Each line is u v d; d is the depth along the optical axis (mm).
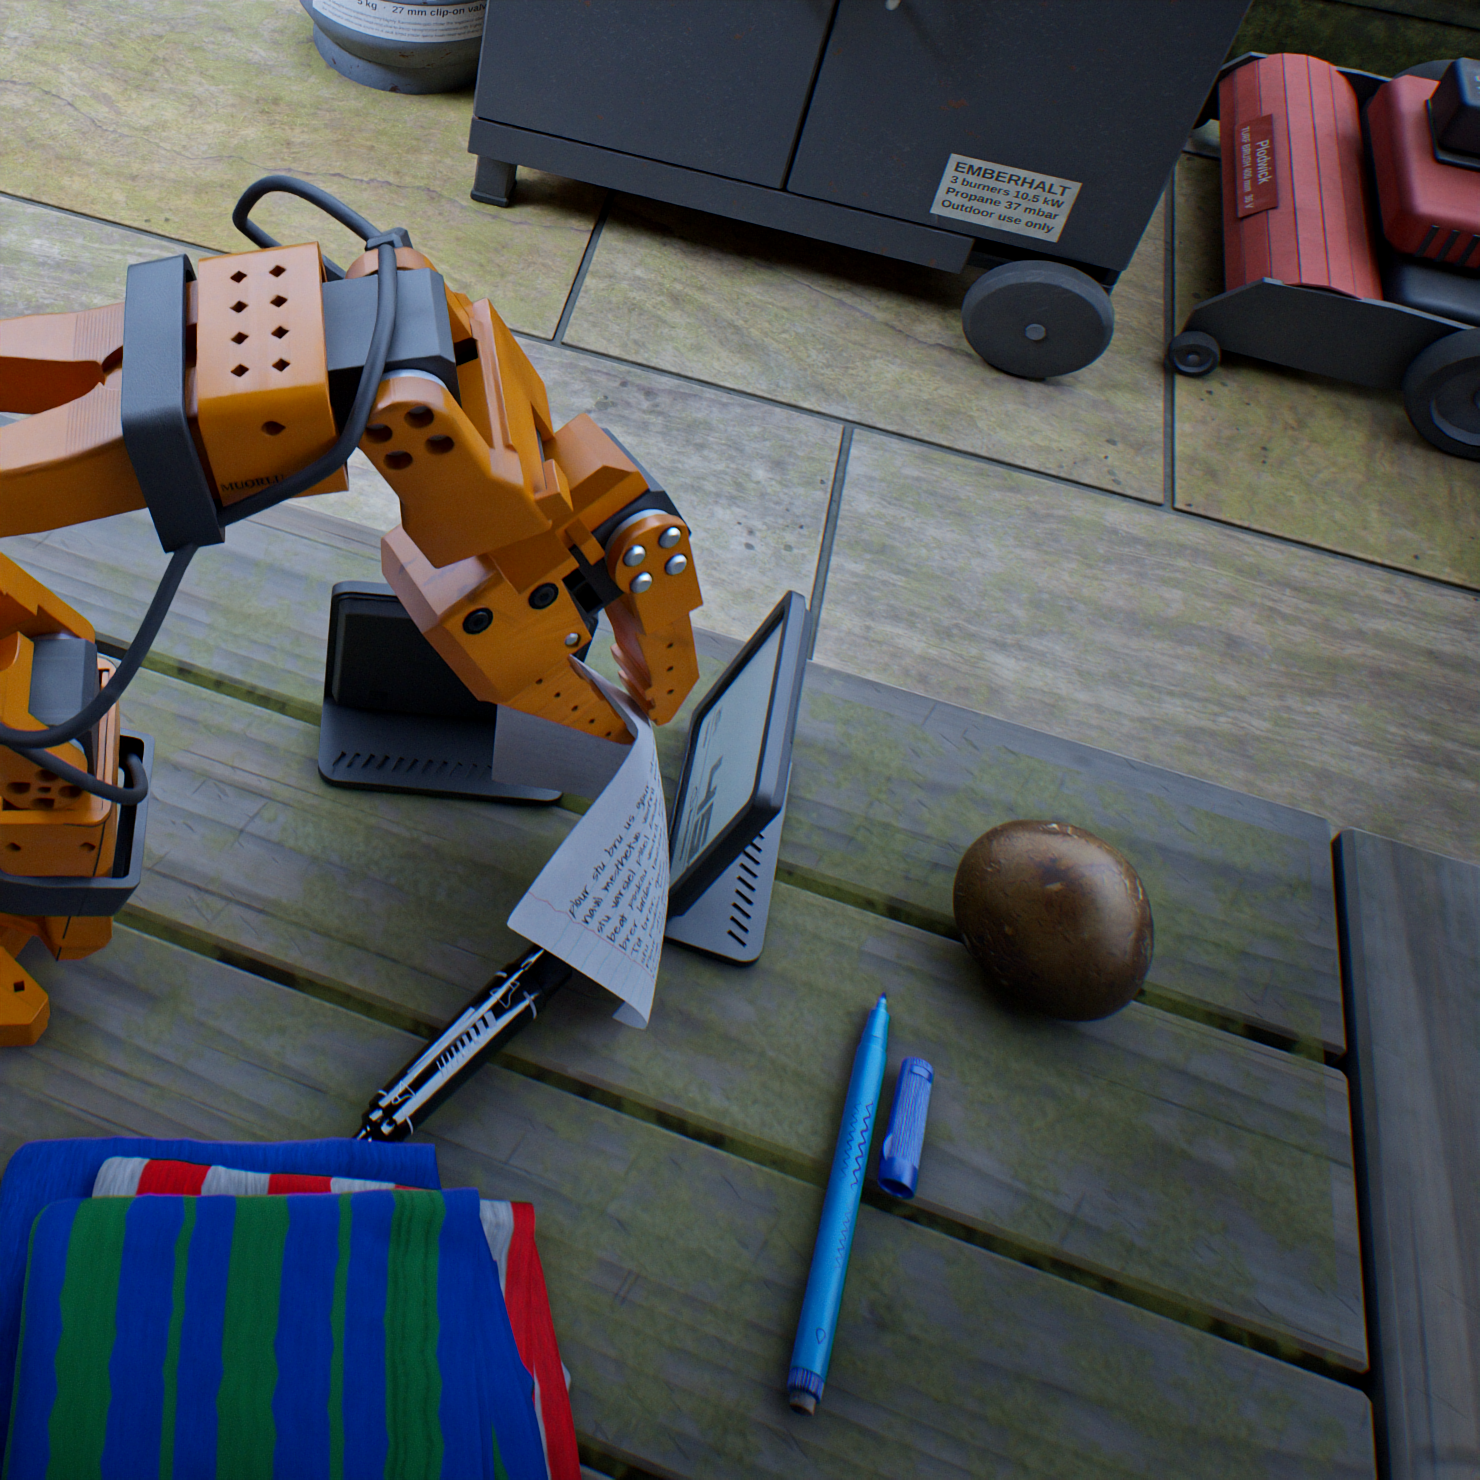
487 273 1923
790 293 1909
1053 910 550
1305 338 1777
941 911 591
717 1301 502
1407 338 1737
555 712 468
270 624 671
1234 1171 532
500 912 588
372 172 2046
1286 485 1723
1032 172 1693
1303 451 1757
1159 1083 551
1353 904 598
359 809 614
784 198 1816
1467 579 1643
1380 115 1880
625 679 495
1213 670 1561
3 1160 526
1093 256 1728
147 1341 465
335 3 2078
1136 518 1688
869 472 1723
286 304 396
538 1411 474
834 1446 477
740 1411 482
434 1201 491
